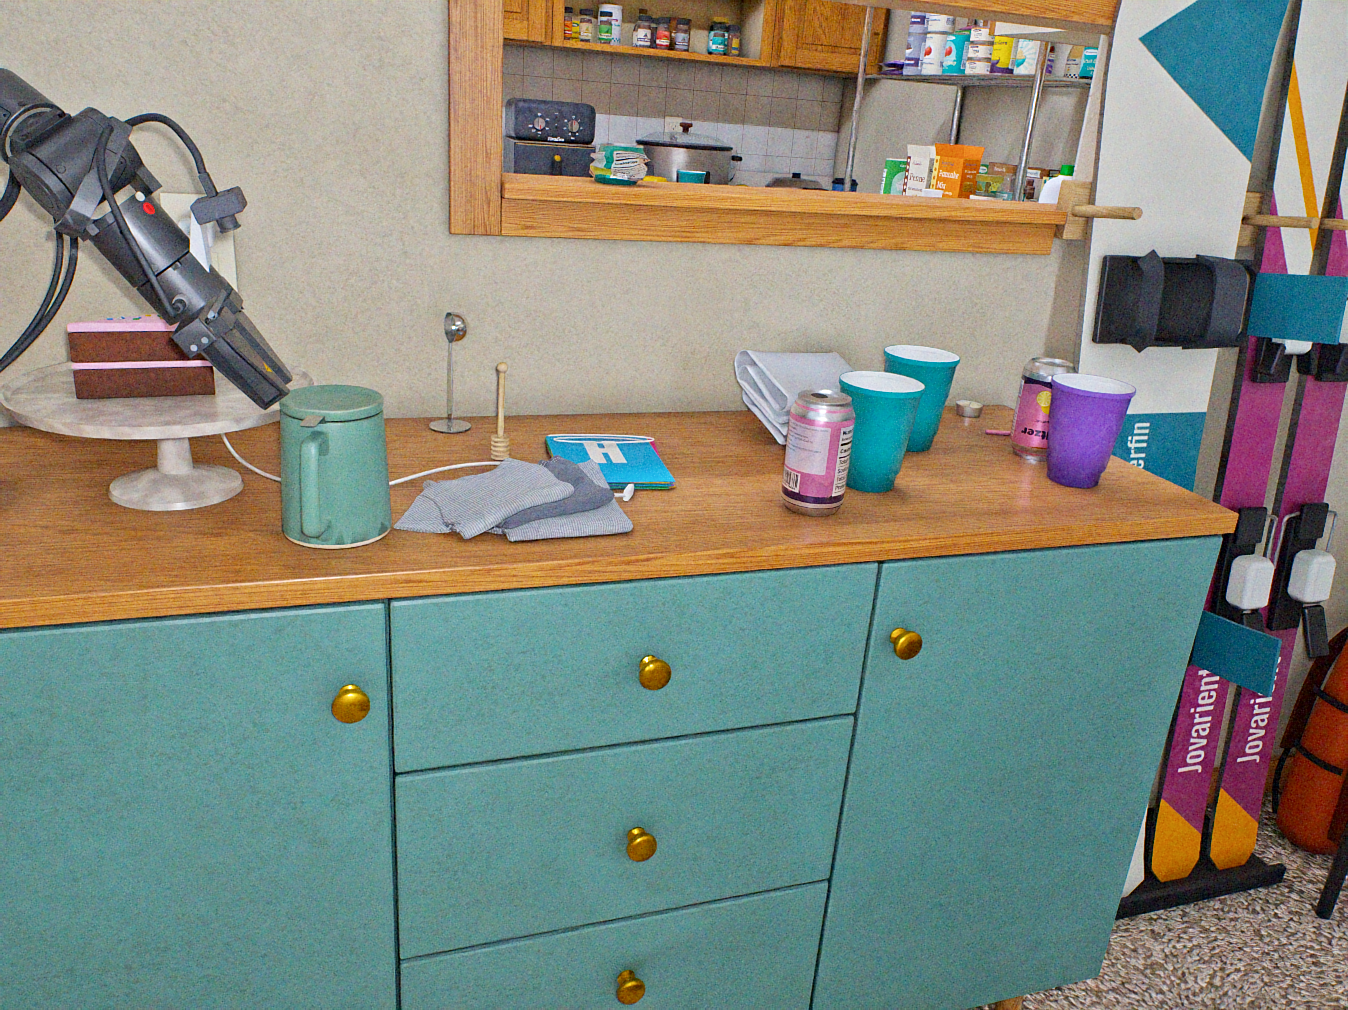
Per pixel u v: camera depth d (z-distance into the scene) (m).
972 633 1.116
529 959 1.078
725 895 1.136
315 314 1.210
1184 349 1.502
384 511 0.933
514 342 1.299
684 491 1.114
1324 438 1.704
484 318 1.276
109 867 0.888
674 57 3.565
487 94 1.174
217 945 0.950
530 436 1.252
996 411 1.533
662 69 3.851
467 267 1.247
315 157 1.151
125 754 0.856
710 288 1.358
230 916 0.944
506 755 0.978
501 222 1.230
